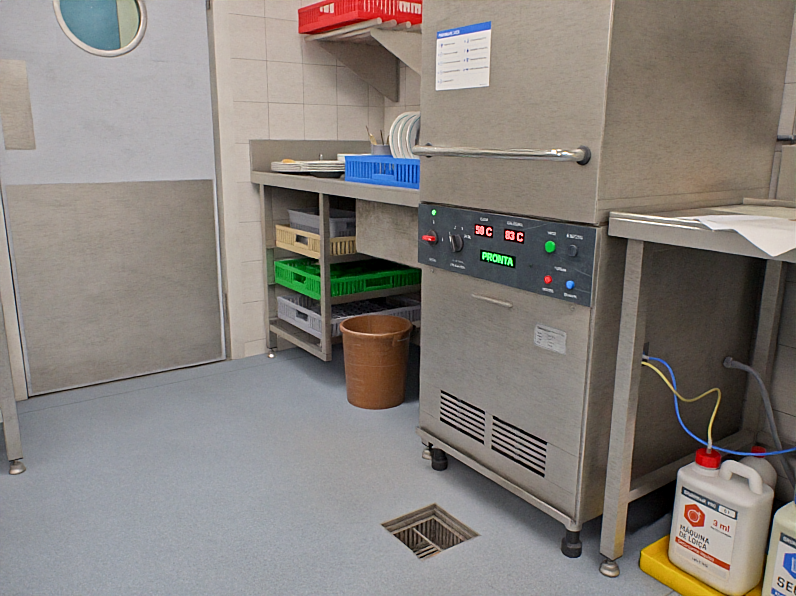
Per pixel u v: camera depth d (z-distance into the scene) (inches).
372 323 107.69
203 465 83.44
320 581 61.84
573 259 58.15
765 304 71.70
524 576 62.75
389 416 98.44
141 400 103.76
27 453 86.30
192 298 116.27
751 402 74.37
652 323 63.24
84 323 106.76
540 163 59.75
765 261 74.26
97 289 106.87
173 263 113.13
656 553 65.32
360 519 71.89
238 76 113.30
